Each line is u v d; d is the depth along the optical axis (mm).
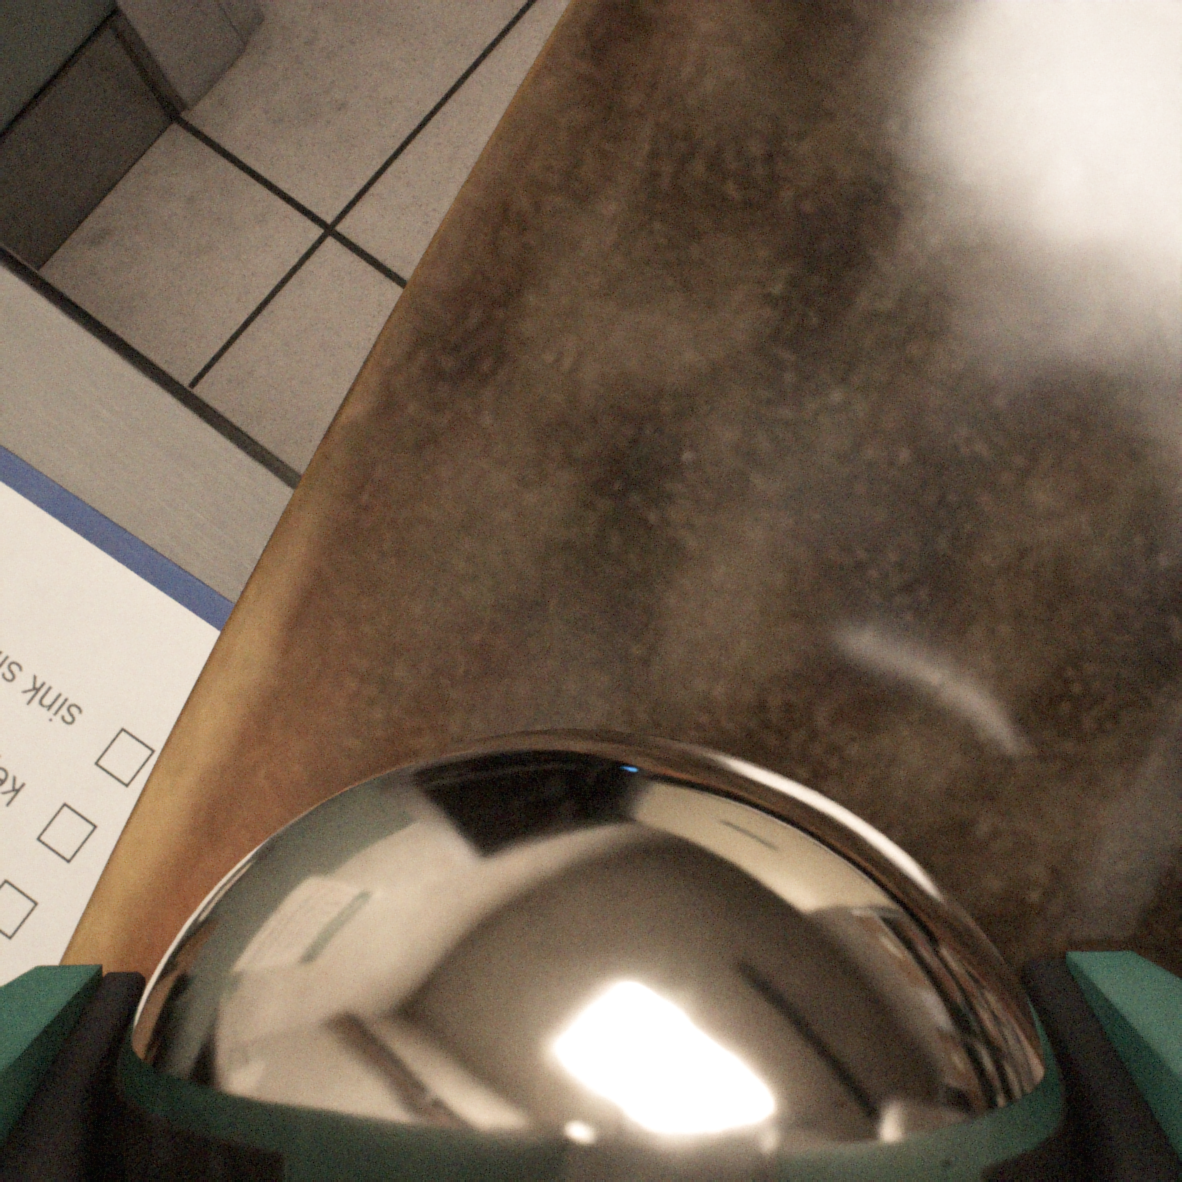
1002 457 141
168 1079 120
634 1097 112
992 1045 115
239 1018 118
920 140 142
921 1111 113
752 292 144
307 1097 115
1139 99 140
